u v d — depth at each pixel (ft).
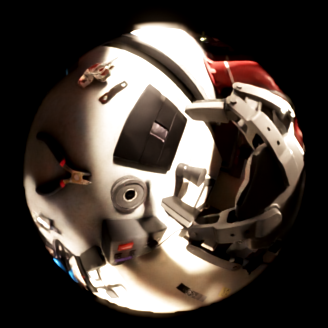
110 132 0.320
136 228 0.473
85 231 0.309
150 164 0.489
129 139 0.360
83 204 0.300
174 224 0.982
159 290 0.298
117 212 0.466
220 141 4.097
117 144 0.331
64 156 0.193
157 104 0.382
